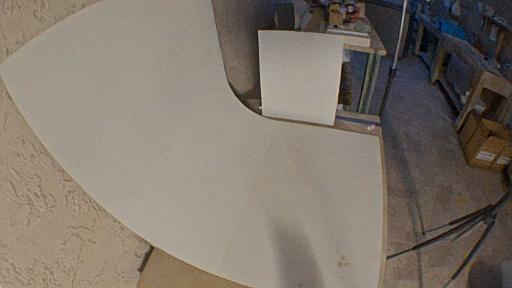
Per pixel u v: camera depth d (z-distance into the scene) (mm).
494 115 1394
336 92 744
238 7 868
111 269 415
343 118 857
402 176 1433
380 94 2203
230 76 941
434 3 2615
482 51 1389
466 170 1331
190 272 494
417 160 1511
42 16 182
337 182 647
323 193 626
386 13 2520
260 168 720
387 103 2077
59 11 212
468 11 1591
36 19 173
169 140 551
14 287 134
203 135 687
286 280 462
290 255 508
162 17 421
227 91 816
